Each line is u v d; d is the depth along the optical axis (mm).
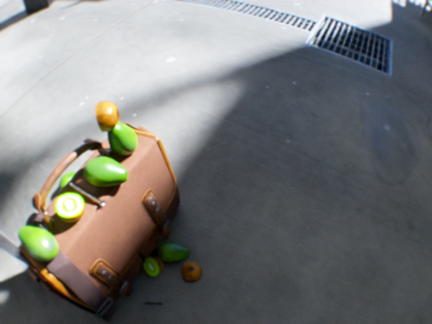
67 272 454
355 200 864
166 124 1077
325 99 1156
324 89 1196
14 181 924
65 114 1135
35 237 413
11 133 1082
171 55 1365
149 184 631
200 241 801
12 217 830
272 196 885
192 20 1603
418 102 1165
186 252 742
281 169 945
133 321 654
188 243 797
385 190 880
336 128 1055
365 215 829
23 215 838
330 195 880
